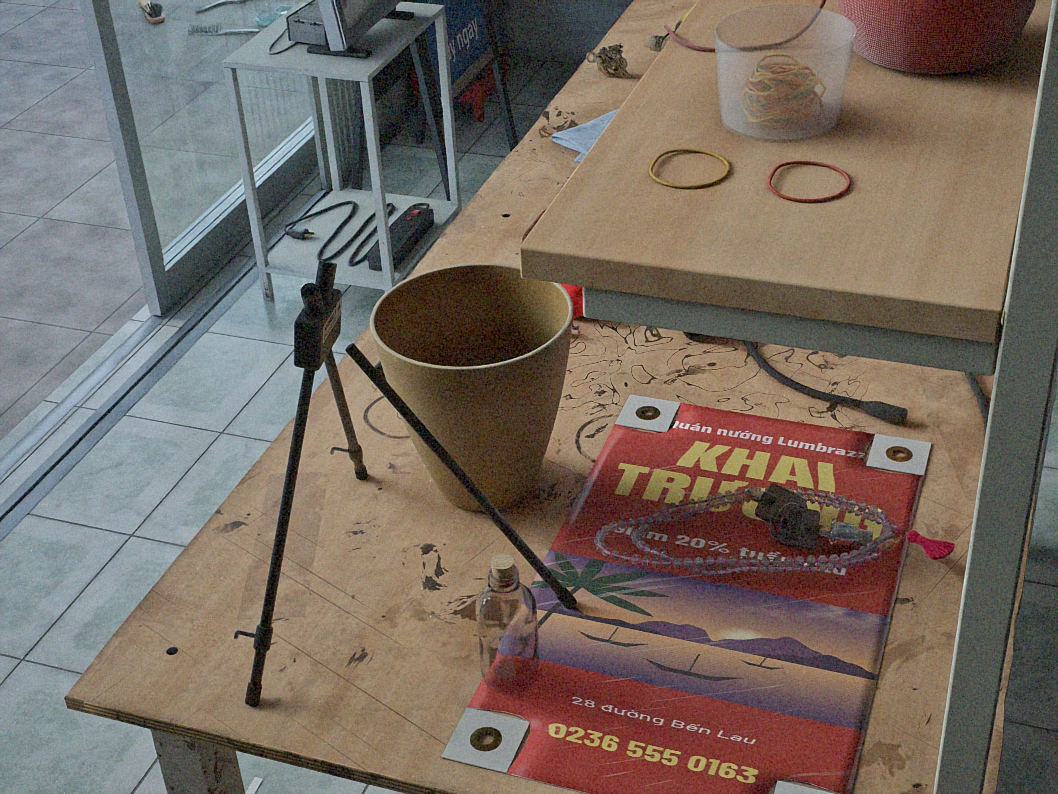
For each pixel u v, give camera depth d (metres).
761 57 0.905
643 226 0.738
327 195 3.499
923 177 0.766
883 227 0.725
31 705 2.200
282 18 3.007
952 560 1.094
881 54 0.870
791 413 1.253
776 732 0.965
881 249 0.708
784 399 1.271
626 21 2.005
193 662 1.043
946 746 0.810
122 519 2.547
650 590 1.081
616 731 0.972
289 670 1.033
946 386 1.275
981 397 1.248
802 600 1.065
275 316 3.072
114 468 2.668
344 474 1.212
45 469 2.665
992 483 0.709
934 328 0.675
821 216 0.737
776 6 0.973
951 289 0.675
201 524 2.526
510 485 1.141
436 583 1.099
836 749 0.952
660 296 0.715
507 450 1.106
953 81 0.863
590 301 0.735
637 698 0.995
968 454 1.197
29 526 2.543
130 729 2.151
